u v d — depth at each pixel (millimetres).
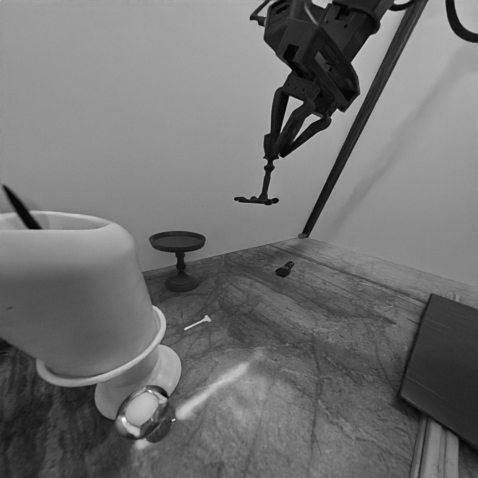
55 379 100
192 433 167
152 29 215
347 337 292
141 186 312
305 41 146
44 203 252
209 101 294
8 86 183
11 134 201
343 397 207
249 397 199
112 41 203
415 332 316
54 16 174
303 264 550
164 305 326
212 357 239
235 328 289
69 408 176
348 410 195
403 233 580
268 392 205
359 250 698
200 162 348
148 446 156
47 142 220
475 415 182
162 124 276
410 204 544
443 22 399
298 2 173
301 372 230
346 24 163
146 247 392
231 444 162
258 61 301
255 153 410
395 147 524
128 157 276
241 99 322
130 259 84
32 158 221
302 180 582
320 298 388
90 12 184
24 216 68
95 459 147
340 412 193
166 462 149
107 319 84
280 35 198
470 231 476
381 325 325
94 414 174
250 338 274
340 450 165
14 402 177
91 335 83
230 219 495
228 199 447
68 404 179
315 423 182
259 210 546
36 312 63
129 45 212
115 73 218
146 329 118
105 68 212
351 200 657
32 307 61
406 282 495
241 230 554
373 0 148
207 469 147
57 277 58
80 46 193
